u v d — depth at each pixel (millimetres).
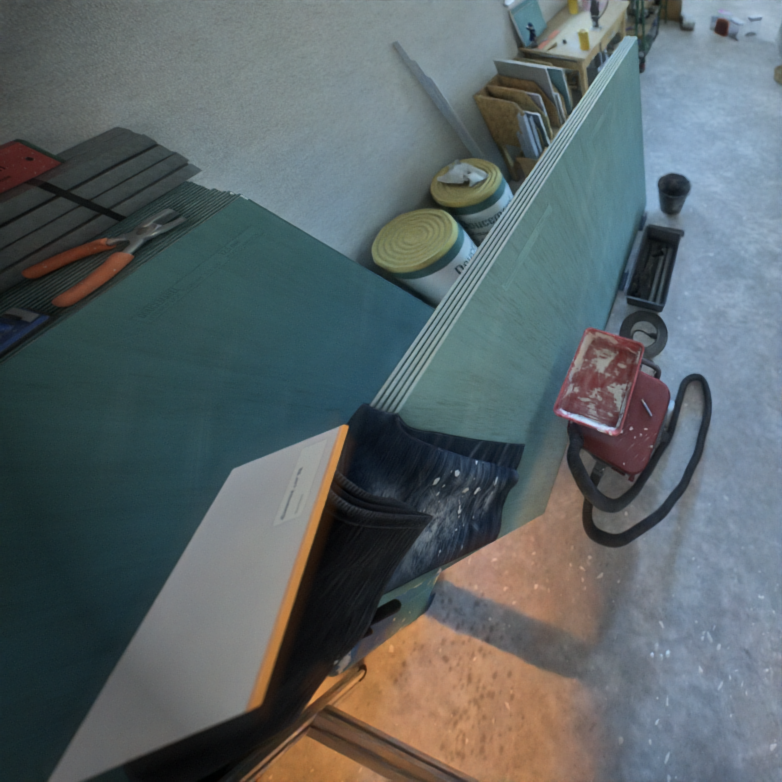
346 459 463
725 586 1238
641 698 1075
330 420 1109
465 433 701
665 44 4164
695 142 2926
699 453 1462
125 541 724
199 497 828
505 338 793
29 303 636
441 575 1232
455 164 1719
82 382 643
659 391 1153
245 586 366
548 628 1161
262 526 404
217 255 795
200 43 877
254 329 882
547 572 1246
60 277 670
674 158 2780
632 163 1747
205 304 788
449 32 1663
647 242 2219
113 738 303
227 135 967
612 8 2737
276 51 1031
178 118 869
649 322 1873
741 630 1172
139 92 801
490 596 1203
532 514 1196
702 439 1495
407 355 573
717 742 1028
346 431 469
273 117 1060
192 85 880
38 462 611
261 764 778
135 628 757
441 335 597
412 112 1558
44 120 694
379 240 1460
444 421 628
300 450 459
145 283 698
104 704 317
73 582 667
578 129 997
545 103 2150
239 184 1017
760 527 1345
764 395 1655
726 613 1196
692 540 1314
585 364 1197
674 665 1119
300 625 382
